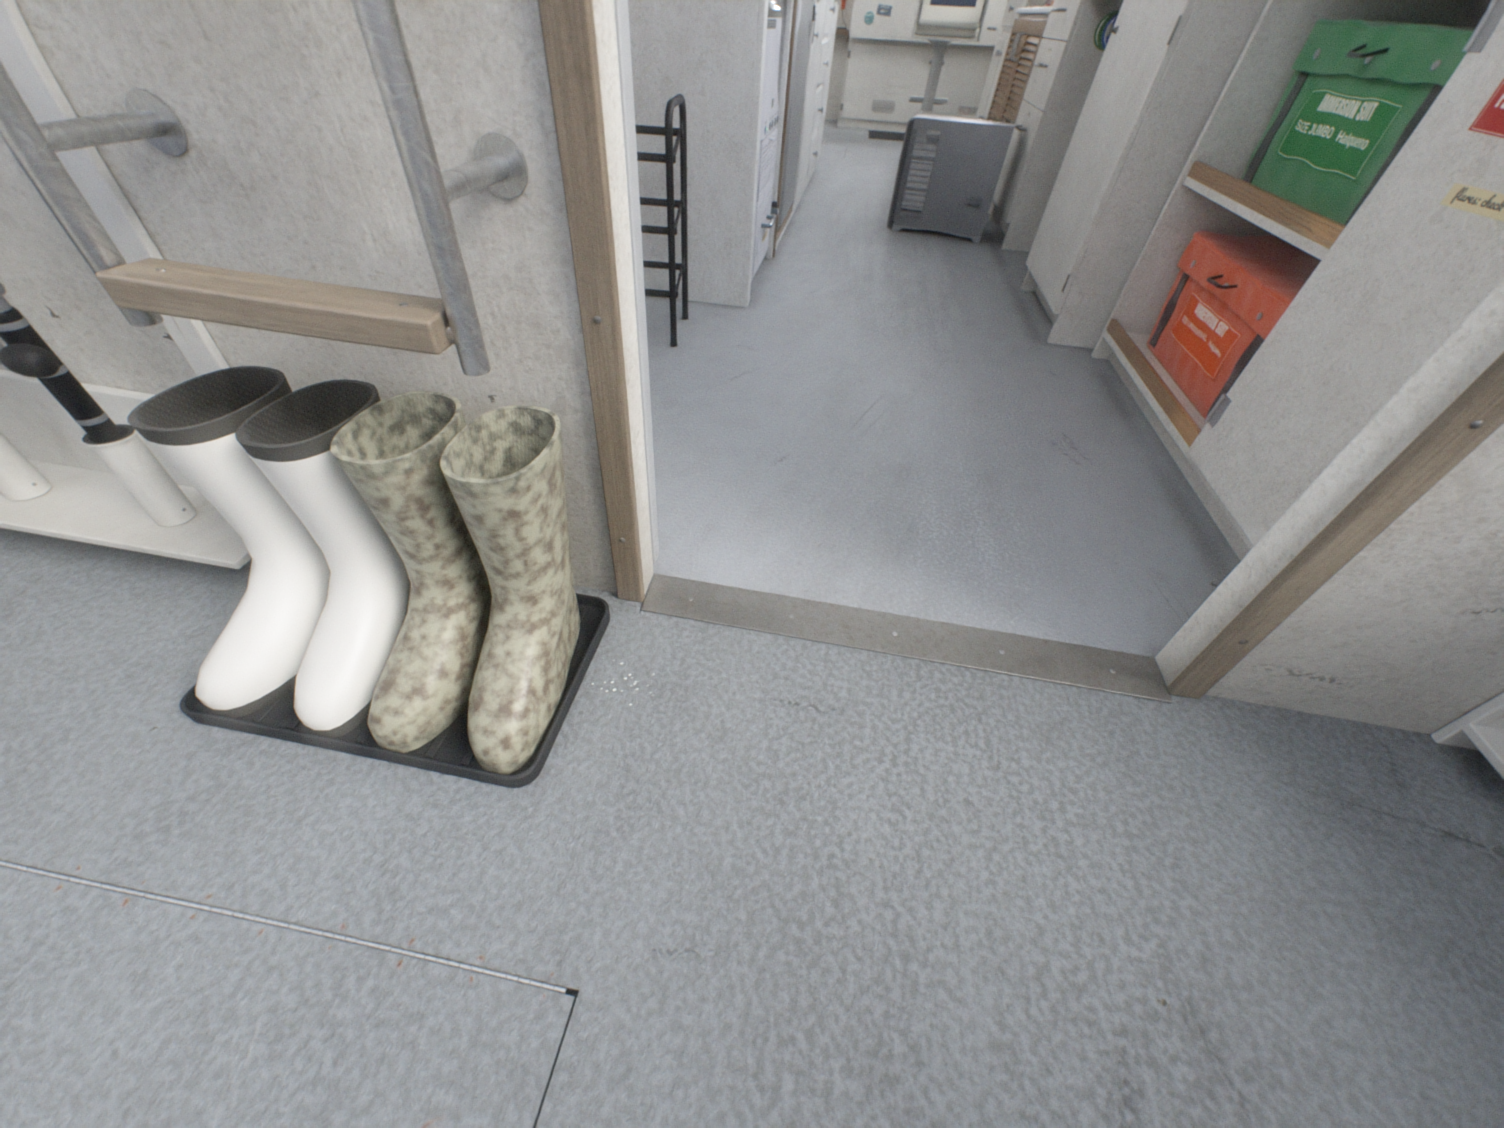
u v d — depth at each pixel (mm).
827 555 1106
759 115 1652
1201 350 1435
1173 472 1380
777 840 720
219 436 669
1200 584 1100
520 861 687
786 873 693
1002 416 1536
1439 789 822
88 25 584
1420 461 615
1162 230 1597
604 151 562
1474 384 569
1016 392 1641
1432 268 823
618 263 652
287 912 639
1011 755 821
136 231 706
